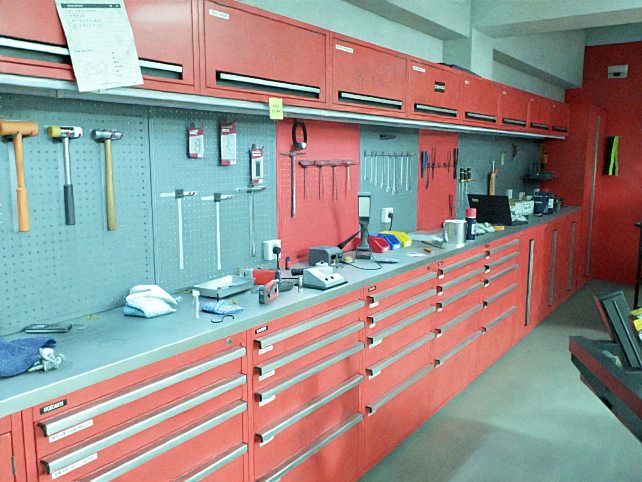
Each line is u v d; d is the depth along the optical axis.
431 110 3.414
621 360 1.895
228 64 2.009
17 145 1.673
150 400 1.622
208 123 2.319
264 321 1.995
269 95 2.208
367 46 2.738
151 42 1.741
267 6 2.575
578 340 1.890
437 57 4.051
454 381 3.550
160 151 2.138
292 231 2.833
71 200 1.826
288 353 2.109
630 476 2.758
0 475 1.293
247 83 2.121
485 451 2.988
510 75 5.362
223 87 2.000
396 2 3.129
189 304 2.044
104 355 1.565
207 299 2.171
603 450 3.001
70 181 1.824
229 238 2.477
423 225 4.055
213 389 1.785
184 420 1.735
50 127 1.757
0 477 1.293
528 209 5.186
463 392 3.730
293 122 2.763
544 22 3.796
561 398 3.641
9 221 1.733
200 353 1.765
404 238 3.499
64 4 1.506
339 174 3.128
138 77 1.689
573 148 6.170
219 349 1.831
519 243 4.417
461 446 3.039
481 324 3.866
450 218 4.441
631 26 6.607
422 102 3.267
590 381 1.922
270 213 2.684
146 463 1.631
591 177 6.448
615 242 6.965
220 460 1.838
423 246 3.437
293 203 2.800
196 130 2.242
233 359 1.843
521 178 5.847
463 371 3.664
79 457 1.418
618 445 3.053
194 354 1.744
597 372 1.701
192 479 1.742
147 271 2.140
